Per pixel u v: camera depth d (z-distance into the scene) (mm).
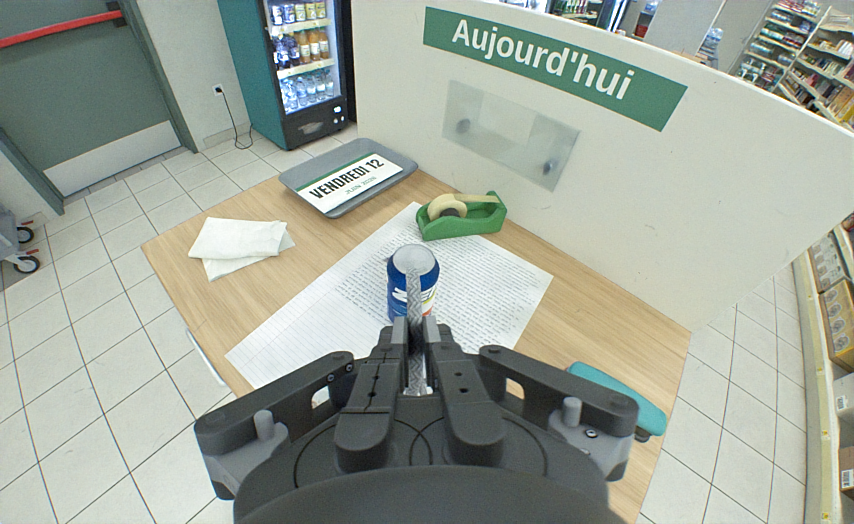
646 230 428
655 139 356
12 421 974
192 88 2015
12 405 1011
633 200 418
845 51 2569
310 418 100
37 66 1392
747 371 1397
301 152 2367
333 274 483
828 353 1336
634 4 6785
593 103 383
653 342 443
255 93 2140
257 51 1806
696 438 1175
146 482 939
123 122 1922
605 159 414
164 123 2144
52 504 833
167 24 1672
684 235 393
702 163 332
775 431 1188
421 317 161
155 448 1016
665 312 474
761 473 1068
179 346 1290
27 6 1216
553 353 423
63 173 1779
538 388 96
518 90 441
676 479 1068
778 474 1061
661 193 386
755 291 1787
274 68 1830
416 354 160
